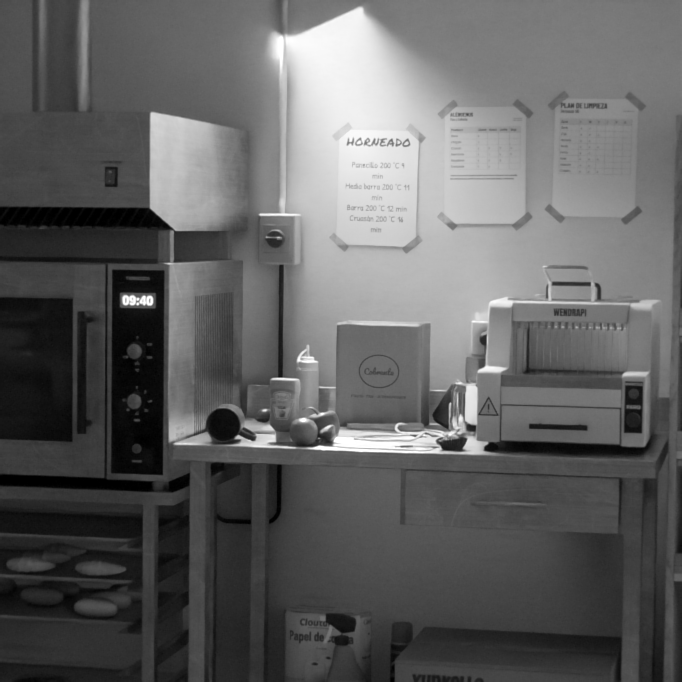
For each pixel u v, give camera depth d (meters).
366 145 5.202
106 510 5.408
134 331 4.616
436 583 5.230
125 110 5.334
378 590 5.263
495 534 5.190
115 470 4.645
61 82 5.029
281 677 5.332
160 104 5.313
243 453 4.576
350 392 5.041
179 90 5.300
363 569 5.268
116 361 4.629
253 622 5.219
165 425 4.614
